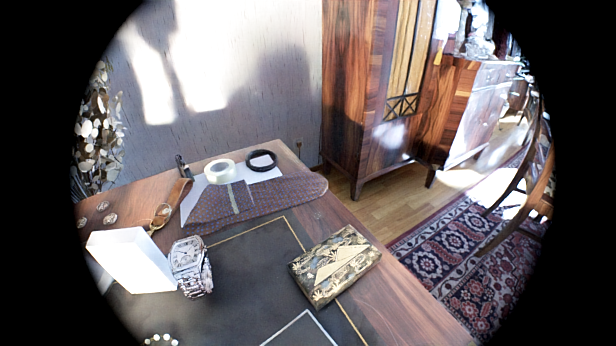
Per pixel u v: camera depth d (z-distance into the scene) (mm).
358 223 297
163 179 387
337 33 1032
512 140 2151
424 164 1464
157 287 212
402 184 1587
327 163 1623
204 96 1054
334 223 298
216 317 199
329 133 1427
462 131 1286
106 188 1007
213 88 1056
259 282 231
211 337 184
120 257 173
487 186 1530
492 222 1248
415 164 1794
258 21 990
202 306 208
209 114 1114
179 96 992
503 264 1009
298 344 171
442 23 983
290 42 1125
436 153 1369
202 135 1153
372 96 1011
